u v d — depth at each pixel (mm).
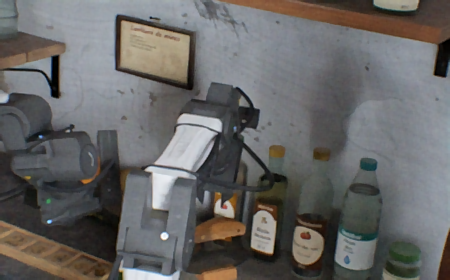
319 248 1771
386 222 1773
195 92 1936
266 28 1797
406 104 1682
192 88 1924
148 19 1951
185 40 1893
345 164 1786
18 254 1777
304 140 1822
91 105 2108
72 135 1262
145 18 1955
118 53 1993
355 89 1730
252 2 1488
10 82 2231
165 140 2018
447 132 1655
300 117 1812
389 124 1712
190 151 1189
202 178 1141
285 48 1786
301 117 1810
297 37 1766
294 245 1793
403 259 1667
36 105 1278
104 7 2007
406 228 1753
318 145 1808
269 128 1858
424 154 1690
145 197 1114
